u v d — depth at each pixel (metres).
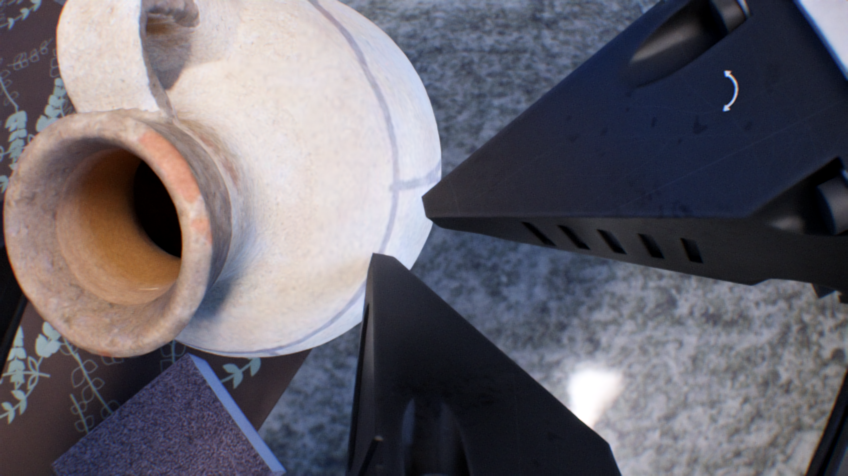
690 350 0.306
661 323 0.312
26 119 0.370
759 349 0.303
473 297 0.321
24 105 0.375
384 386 0.082
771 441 0.286
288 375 0.309
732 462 0.284
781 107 0.062
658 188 0.073
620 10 0.379
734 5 0.068
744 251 0.073
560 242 0.096
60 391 0.308
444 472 0.074
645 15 0.078
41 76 0.382
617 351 0.308
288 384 0.308
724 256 0.078
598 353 0.308
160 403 0.280
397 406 0.079
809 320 0.307
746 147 0.065
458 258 0.328
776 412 0.291
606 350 0.309
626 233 0.082
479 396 0.085
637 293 0.318
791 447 0.284
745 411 0.293
